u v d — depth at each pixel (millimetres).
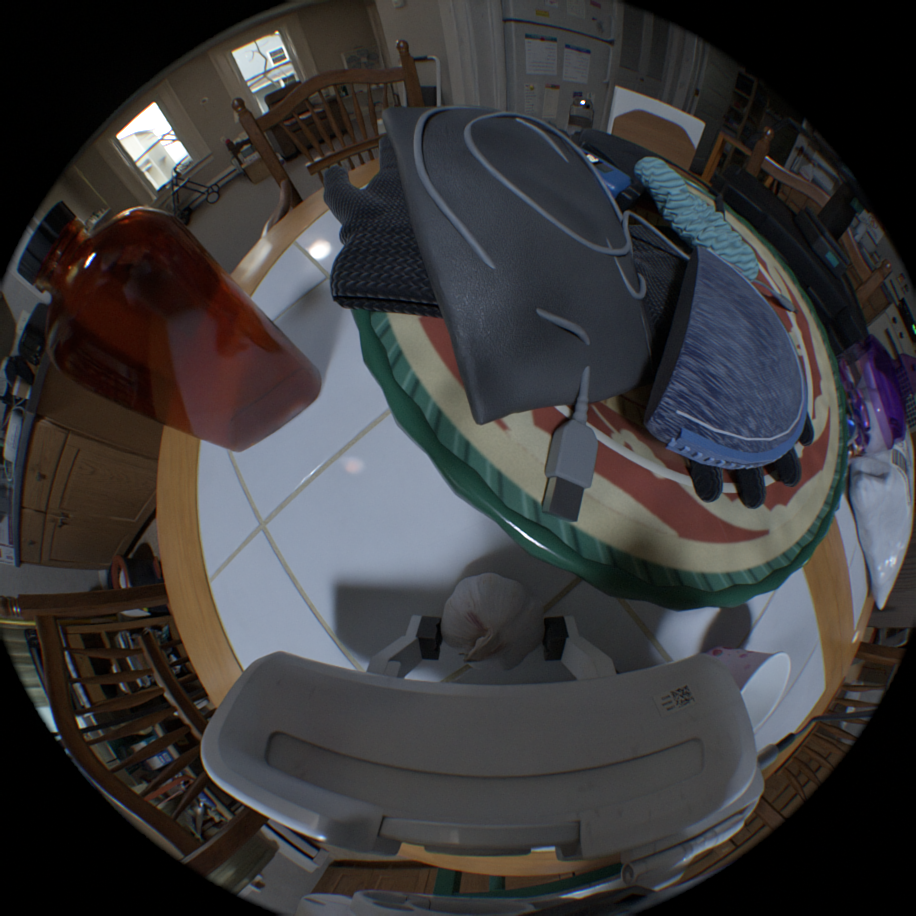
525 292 94
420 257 116
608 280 103
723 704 52
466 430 109
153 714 156
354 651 156
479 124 78
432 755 62
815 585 120
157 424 851
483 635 116
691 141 173
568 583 156
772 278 124
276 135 1428
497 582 133
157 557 890
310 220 255
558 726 68
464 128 77
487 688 88
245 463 190
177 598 171
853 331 96
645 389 163
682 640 138
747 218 151
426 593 162
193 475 194
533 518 99
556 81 575
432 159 80
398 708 80
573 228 94
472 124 77
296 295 223
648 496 102
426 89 752
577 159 98
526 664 147
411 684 91
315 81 228
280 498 182
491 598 125
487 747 64
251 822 103
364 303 119
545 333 100
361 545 171
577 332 98
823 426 94
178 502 190
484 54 402
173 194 1386
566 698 79
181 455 200
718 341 79
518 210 88
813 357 105
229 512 183
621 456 108
